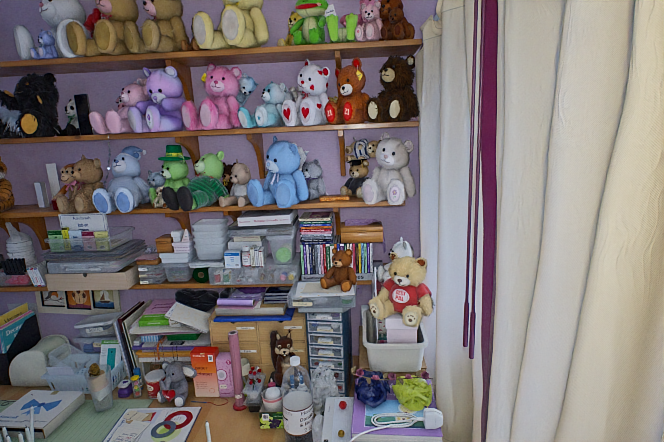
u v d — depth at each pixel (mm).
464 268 1053
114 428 1518
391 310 1276
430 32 1242
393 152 1514
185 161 1804
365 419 1147
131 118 1499
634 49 309
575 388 407
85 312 1965
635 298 358
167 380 1625
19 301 1997
